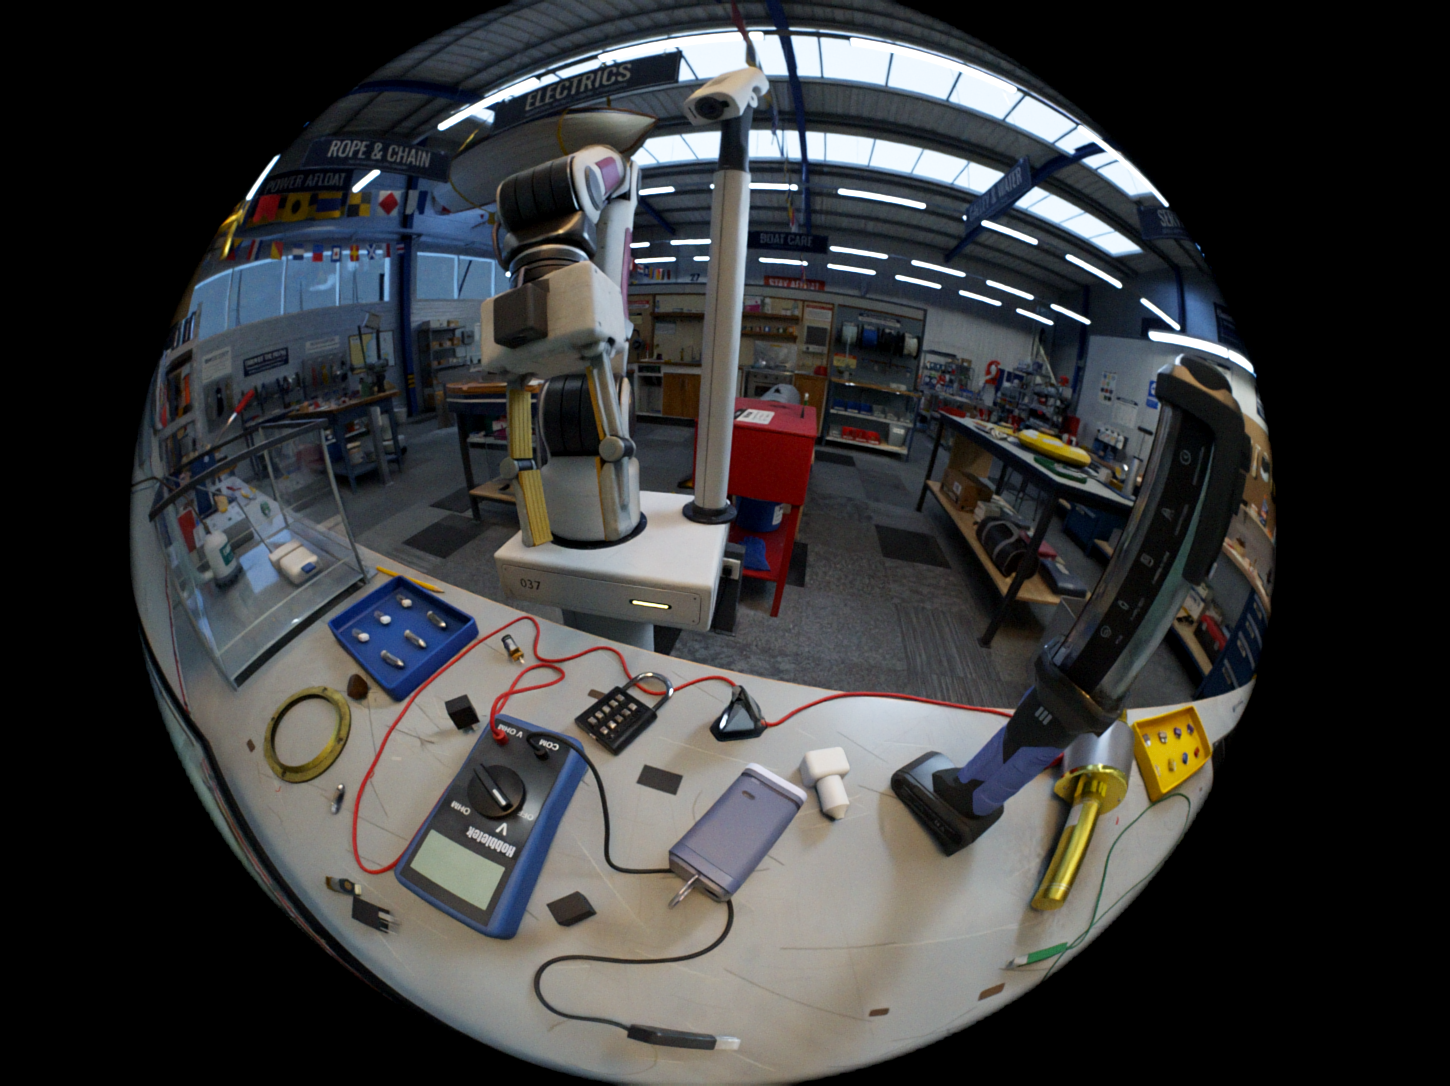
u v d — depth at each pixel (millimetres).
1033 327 9432
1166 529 81
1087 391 3014
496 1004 70
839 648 1556
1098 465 2280
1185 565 69
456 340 6492
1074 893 98
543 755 225
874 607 1819
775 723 309
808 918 156
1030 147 2582
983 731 283
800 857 199
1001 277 9063
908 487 3558
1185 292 2263
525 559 484
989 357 10641
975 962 87
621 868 185
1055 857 132
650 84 1195
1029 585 1490
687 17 1551
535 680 335
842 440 4583
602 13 1249
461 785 195
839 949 131
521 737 243
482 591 1738
